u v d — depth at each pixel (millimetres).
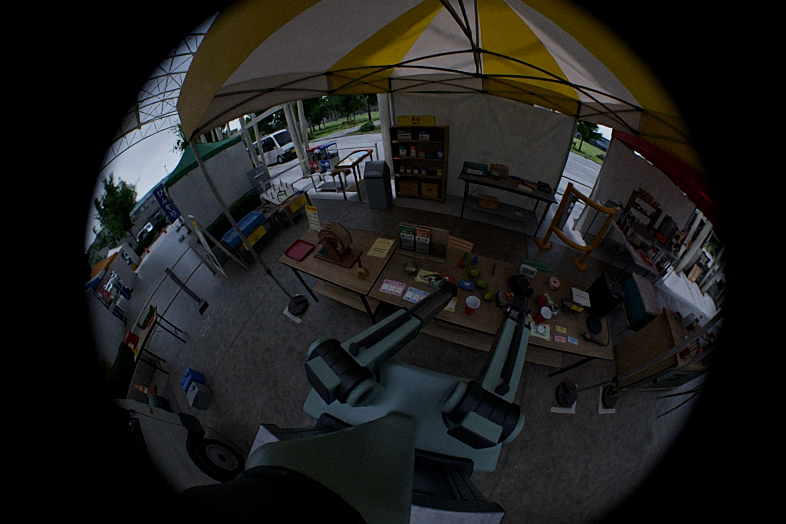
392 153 2741
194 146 492
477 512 99
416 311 625
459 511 106
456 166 2905
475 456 311
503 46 816
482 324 978
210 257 2084
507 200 2965
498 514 87
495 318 993
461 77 1689
